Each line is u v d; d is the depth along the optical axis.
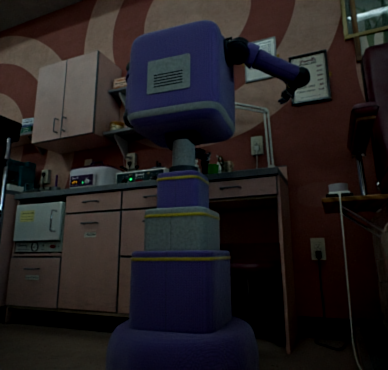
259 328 1.745
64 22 2.977
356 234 1.726
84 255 1.938
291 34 2.092
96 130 2.235
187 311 1.097
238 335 1.101
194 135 1.363
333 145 1.859
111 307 1.799
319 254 1.728
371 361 1.000
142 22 2.607
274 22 2.155
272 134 2.011
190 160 1.364
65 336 1.768
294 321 1.648
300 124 1.956
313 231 1.811
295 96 1.993
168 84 1.293
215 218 1.327
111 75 2.453
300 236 1.832
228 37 2.270
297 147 1.936
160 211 1.245
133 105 1.333
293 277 1.766
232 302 1.906
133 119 1.333
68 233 2.017
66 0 2.935
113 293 1.811
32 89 2.968
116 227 1.889
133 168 2.337
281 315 1.791
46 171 2.648
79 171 2.177
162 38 1.359
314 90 1.955
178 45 1.324
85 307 1.864
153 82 1.319
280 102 1.924
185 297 1.109
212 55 1.276
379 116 1.407
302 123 1.953
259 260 1.622
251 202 1.745
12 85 3.091
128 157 2.322
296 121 1.969
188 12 2.448
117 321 1.843
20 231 2.167
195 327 1.079
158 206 1.299
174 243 1.201
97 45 2.754
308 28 2.055
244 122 2.099
